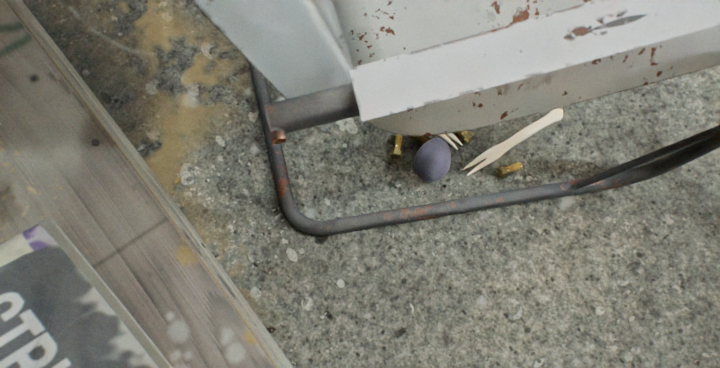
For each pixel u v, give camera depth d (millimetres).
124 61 1102
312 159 1057
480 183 1047
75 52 1106
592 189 1025
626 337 984
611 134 1068
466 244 1020
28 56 600
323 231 1003
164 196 663
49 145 578
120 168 572
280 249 1018
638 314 992
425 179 1012
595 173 1051
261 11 381
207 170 1052
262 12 383
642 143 1064
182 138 1067
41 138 579
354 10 687
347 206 1036
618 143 1064
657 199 1039
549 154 1059
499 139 1066
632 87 670
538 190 1019
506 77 442
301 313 992
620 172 958
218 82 1093
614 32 442
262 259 1014
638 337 984
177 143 1065
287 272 1008
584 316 991
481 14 668
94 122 583
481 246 1019
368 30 677
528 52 445
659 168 982
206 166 1054
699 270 1010
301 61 453
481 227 1027
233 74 1097
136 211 562
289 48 430
